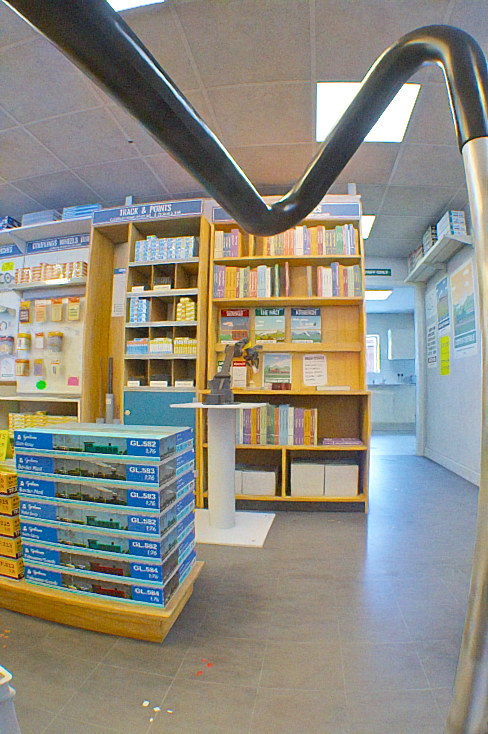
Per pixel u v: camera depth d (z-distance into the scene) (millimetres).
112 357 3089
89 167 2653
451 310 3702
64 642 1005
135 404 2675
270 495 2546
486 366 198
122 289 3103
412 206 3314
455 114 206
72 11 108
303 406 2908
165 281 2711
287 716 773
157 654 1006
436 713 738
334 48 1596
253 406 1994
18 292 3136
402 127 2199
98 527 1102
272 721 756
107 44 128
